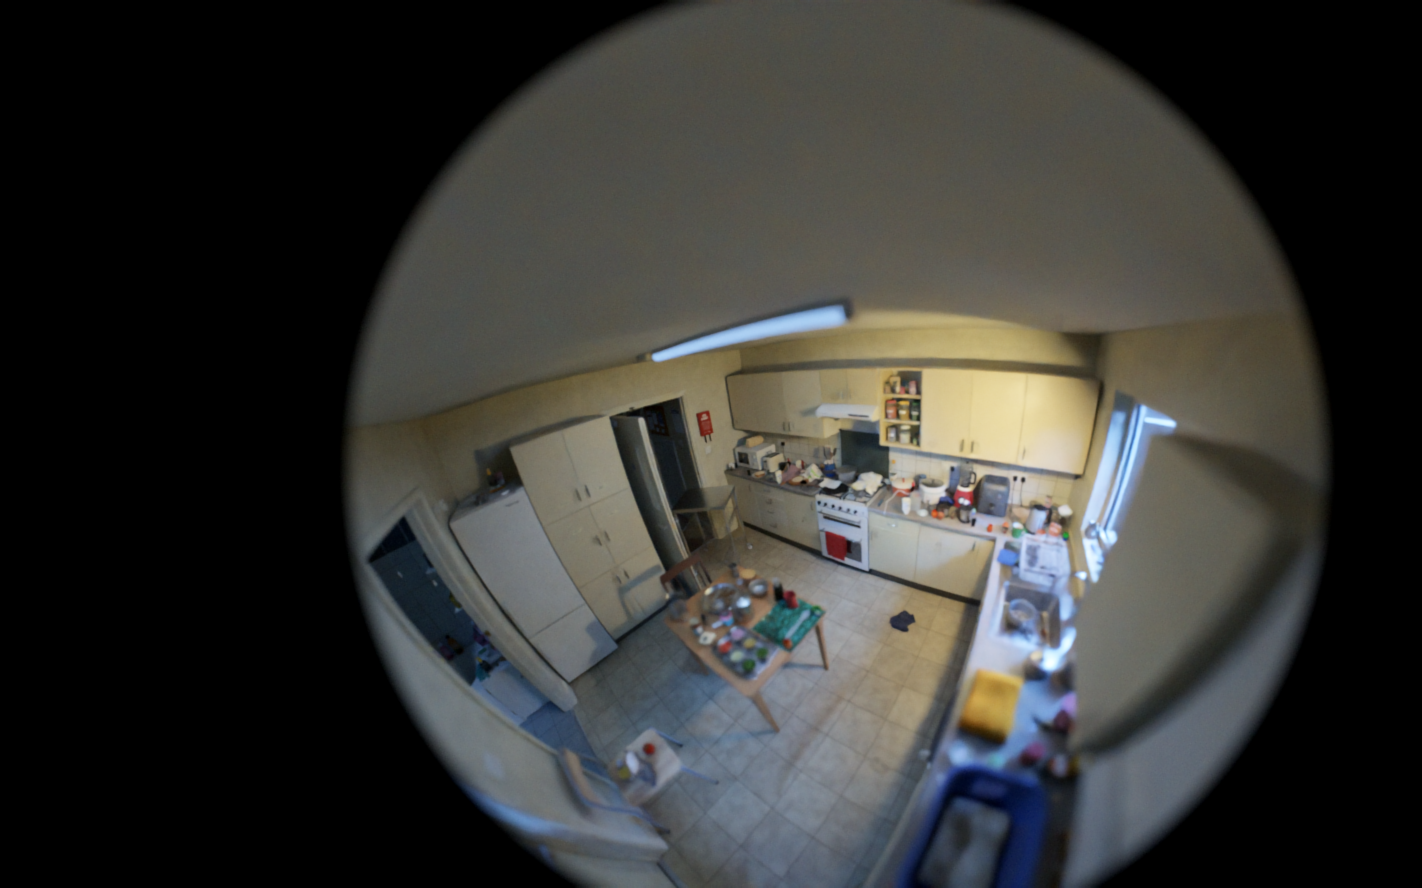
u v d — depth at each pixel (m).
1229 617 0.173
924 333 2.328
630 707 1.535
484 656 1.104
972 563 2.234
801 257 0.433
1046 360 1.871
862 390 2.513
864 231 0.337
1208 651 0.194
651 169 0.140
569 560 1.703
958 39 0.052
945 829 0.488
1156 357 0.803
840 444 3.259
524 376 1.033
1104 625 0.517
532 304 0.306
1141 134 0.069
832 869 0.703
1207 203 0.091
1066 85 0.061
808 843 0.841
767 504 3.448
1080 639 0.628
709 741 1.402
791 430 3.145
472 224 0.092
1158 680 0.252
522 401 1.624
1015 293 0.689
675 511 2.726
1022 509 2.272
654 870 0.533
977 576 2.248
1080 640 0.626
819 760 1.325
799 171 0.187
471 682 1.058
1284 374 0.203
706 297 0.613
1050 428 1.781
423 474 0.787
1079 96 0.064
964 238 0.345
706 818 0.919
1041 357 1.884
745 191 0.208
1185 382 0.609
